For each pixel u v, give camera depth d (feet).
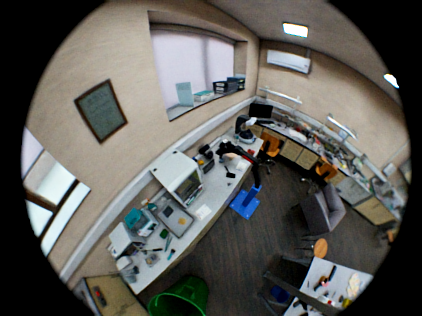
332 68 2.018
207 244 4.478
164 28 1.122
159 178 2.318
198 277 3.175
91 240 1.066
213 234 4.850
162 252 2.254
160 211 3.185
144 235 2.341
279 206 5.593
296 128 6.538
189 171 2.533
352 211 3.588
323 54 1.833
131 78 1.251
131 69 1.122
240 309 1.679
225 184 3.905
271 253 3.807
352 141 3.333
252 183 6.811
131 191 2.310
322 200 3.847
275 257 3.597
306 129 5.993
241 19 1.598
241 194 6.313
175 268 3.418
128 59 0.926
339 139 4.131
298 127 6.478
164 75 2.333
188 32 1.704
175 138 3.259
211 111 4.087
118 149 1.768
